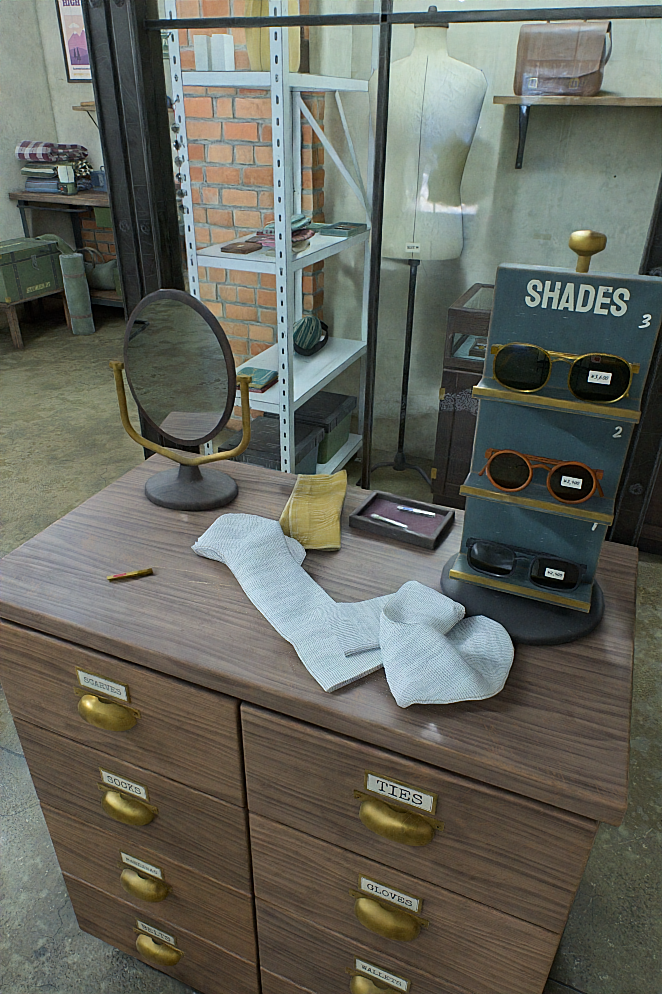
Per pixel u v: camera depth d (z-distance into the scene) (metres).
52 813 1.048
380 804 0.718
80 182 4.709
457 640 0.760
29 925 1.335
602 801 0.599
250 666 0.732
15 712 0.943
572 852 0.646
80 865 1.098
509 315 0.689
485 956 0.780
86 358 4.274
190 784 0.854
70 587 0.846
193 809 0.879
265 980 1.033
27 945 1.304
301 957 0.954
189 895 0.998
